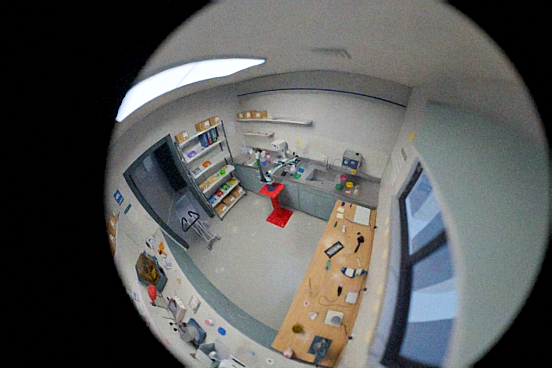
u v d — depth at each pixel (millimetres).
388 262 828
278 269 1843
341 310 950
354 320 836
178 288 550
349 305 992
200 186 1718
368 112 1613
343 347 626
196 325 347
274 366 361
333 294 1072
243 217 2461
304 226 2525
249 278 1622
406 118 1344
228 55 336
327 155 2166
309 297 1027
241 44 271
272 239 2225
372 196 2035
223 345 351
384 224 1306
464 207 277
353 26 218
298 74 1468
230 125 2102
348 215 1841
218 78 806
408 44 239
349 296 1018
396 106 1412
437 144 515
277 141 2256
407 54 338
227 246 1923
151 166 1249
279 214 2481
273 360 410
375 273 1003
